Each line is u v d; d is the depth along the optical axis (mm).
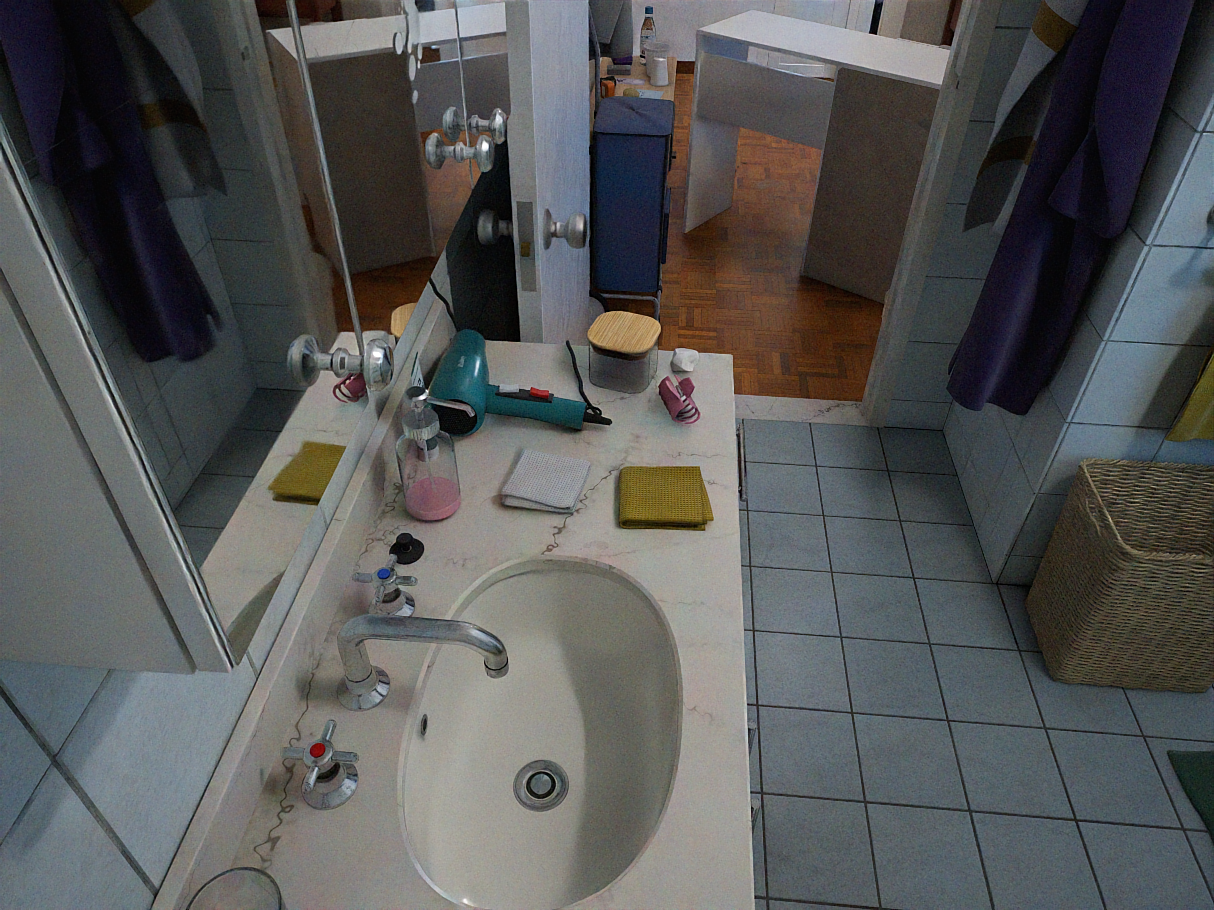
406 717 868
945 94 2013
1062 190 1576
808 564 2165
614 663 1089
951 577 2139
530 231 1313
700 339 2939
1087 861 1610
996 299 1764
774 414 2629
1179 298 1600
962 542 2230
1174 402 1746
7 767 505
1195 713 1854
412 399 976
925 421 2564
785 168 4059
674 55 5058
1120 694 1887
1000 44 1894
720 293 3174
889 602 2076
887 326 2420
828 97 2873
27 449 355
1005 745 1790
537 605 1085
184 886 677
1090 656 1830
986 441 2228
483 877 905
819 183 3037
